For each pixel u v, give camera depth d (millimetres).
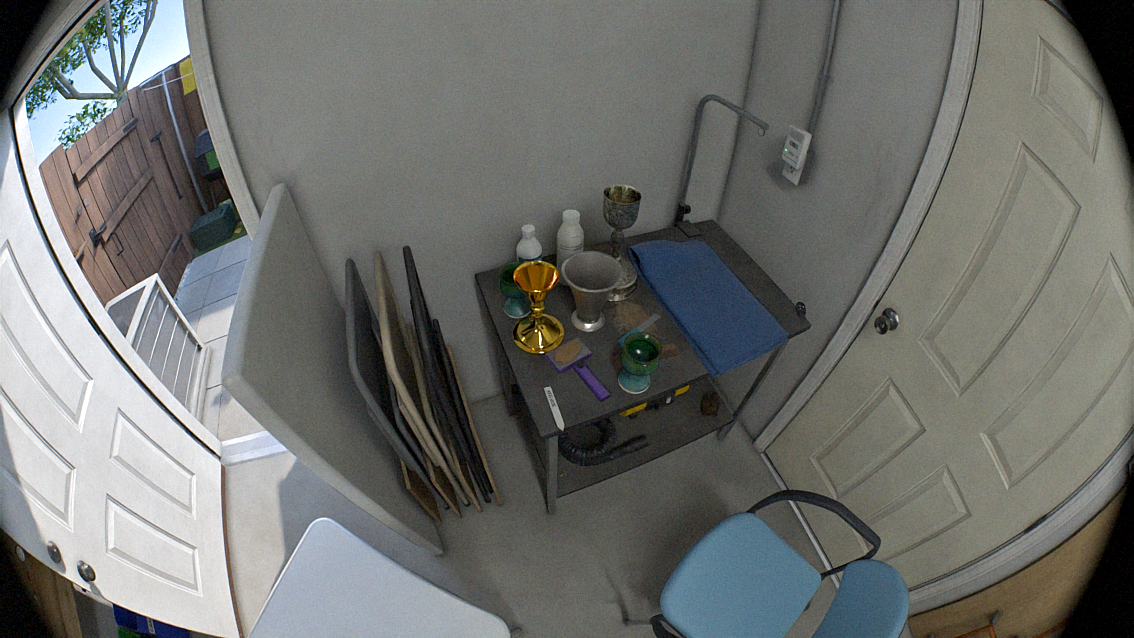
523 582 1302
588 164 1191
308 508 1422
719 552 965
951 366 687
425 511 1357
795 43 872
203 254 2659
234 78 597
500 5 758
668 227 1510
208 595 861
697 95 1125
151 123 1750
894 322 868
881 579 620
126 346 933
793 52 898
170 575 703
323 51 672
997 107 349
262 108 691
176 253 2316
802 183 1072
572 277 1042
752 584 893
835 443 1190
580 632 1164
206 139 2352
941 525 686
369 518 1432
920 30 458
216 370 1868
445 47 794
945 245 650
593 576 1319
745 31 981
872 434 1008
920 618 648
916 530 788
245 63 588
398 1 662
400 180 1003
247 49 566
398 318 1251
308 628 665
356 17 649
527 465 1635
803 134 937
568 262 1018
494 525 1456
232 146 698
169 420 1114
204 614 763
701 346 1029
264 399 515
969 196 534
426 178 1031
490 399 1845
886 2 503
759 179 1274
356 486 791
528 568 1341
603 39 907
